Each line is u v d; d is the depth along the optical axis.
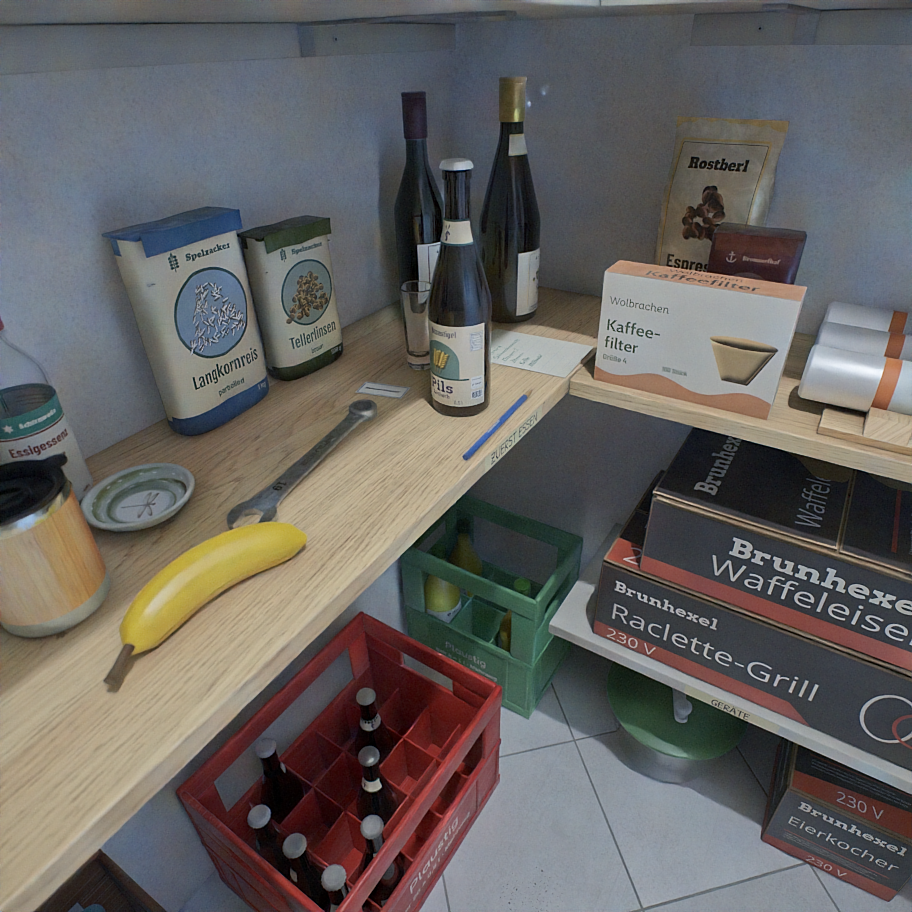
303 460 0.623
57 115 0.542
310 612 0.467
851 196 0.773
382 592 1.261
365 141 0.866
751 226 0.711
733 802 1.119
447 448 0.650
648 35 0.809
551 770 1.180
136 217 0.628
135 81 0.589
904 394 0.623
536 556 1.396
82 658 0.436
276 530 0.498
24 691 0.414
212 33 0.617
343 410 0.723
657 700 1.122
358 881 0.770
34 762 0.372
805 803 0.965
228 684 0.416
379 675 1.207
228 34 0.631
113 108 0.579
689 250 0.808
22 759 0.374
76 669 0.428
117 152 0.594
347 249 0.898
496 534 1.433
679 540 0.823
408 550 1.207
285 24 0.683
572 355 0.828
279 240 0.699
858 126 0.737
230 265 0.650
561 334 0.891
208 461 0.641
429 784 0.871
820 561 0.727
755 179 0.740
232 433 0.686
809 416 0.686
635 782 1.156
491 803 1.131
